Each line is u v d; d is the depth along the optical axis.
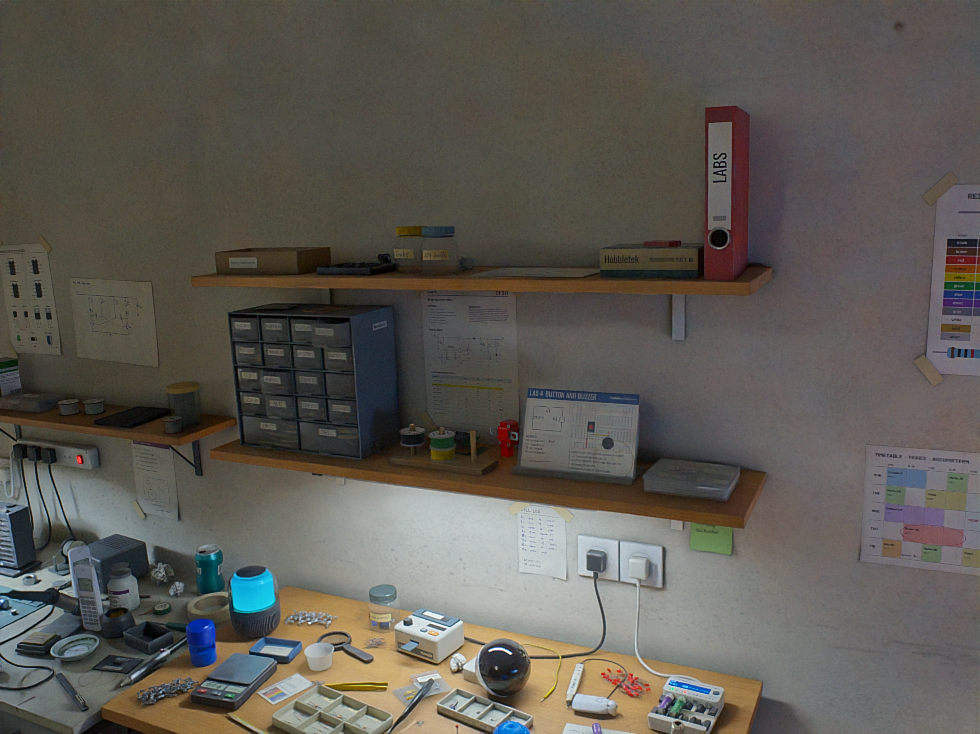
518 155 1.601
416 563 1.895
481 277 1.453
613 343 1.594
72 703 1.617
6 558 2.199
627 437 1.508
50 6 2.046
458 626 1.720
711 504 1.373
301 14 1.744
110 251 2.117
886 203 1.348
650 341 1.563
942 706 1.462
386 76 1.688
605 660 1.669
